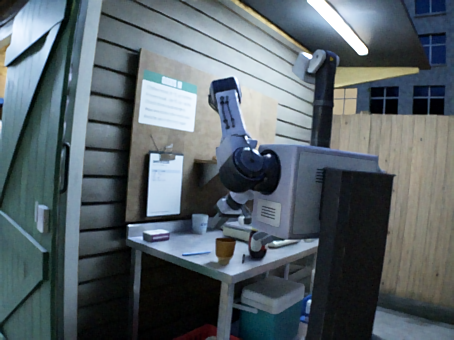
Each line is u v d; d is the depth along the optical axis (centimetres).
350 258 79.1
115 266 155.2
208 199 197.9
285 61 262.8
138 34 154.4
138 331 168.1
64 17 100.6
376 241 83.5
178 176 175.2
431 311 285.1
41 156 111.9
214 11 193.4
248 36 221.0
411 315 294.1
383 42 234.3
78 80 132.7
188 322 197.9
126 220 154.3
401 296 303.3
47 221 102.8
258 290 192.7
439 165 288.9
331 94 96.2
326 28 228.8
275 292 191.3
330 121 96.6
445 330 261.7
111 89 146.3
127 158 156.4
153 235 149.8
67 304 135.5
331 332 78.4
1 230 149.8
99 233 147.6
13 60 153.8
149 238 149.8
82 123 136.0
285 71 261.9
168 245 147.8
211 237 171.8
